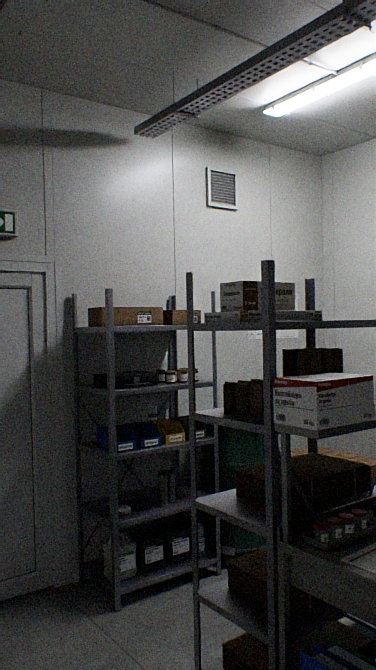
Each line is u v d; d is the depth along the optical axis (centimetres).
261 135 448.5
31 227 348.6
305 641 244.2
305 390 184.0
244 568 235.8
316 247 504.7
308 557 185.8
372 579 165.8
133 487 392.6
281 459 195.7
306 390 183.6
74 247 365.7
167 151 408.8
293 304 242.0
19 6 254.7
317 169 505.2
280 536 197.0
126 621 315.5
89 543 372.7
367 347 474.2
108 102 376.3
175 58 316.8
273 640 201.3
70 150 363.9
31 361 351.8
